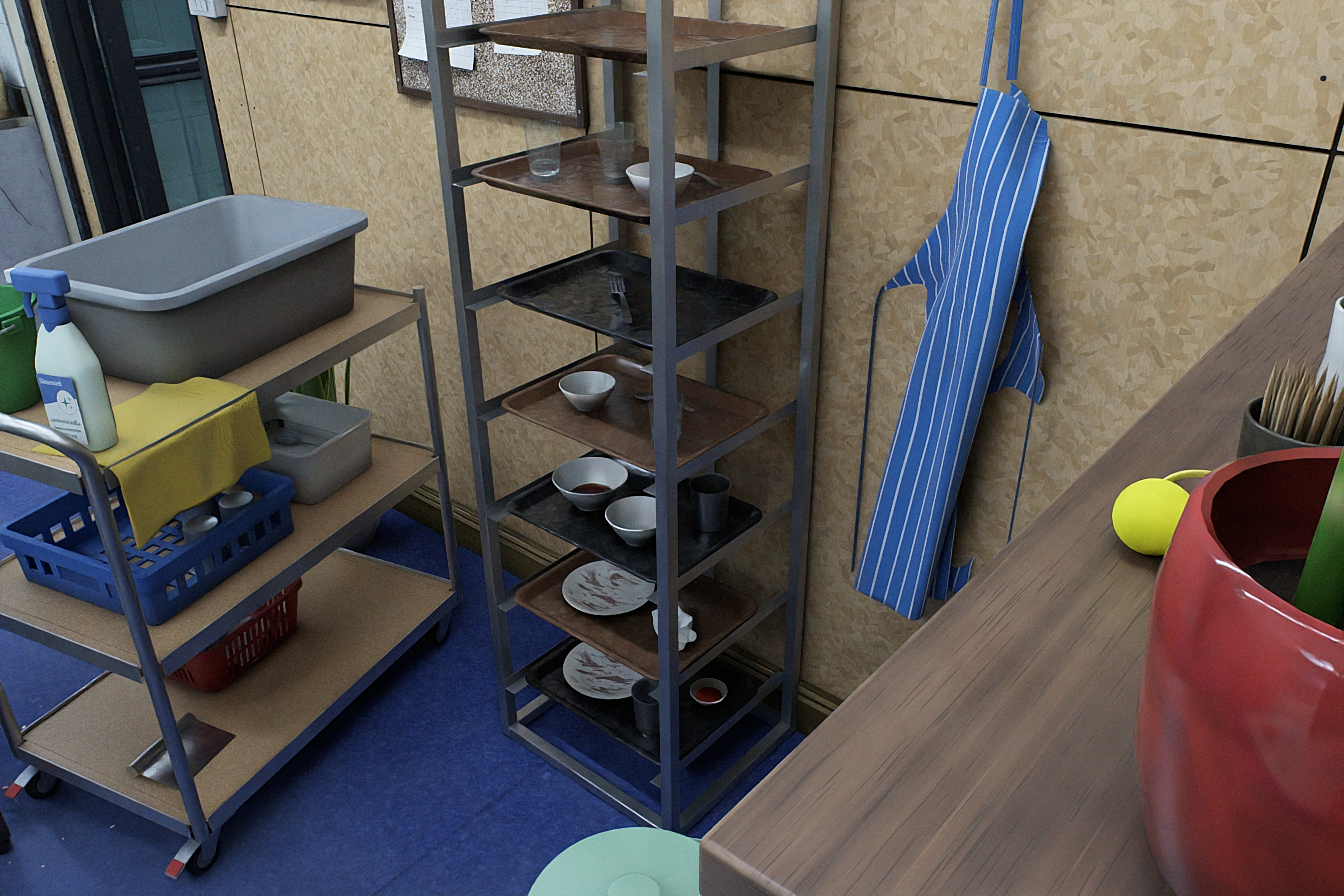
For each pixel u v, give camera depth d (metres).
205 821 1.884
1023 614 0.388
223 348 1.830
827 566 2.038
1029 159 1.466
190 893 1.916
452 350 2.583
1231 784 0.244
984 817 0.306
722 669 2.203
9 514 3.040
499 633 2.114
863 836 0.301
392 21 2.249
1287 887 0.244
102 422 1.597
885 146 1.633
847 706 0.347
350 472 2.219
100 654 1.743
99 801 2.106
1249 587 0.232
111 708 2.149
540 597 2.109
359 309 2.119
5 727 2.035
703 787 2.121
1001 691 0.352
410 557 2.832
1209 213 1.370
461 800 2.098
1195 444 0.498
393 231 2.560
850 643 2.074
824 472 1.956
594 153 1.857
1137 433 0.508
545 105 2.054
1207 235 1.381
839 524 1.979
